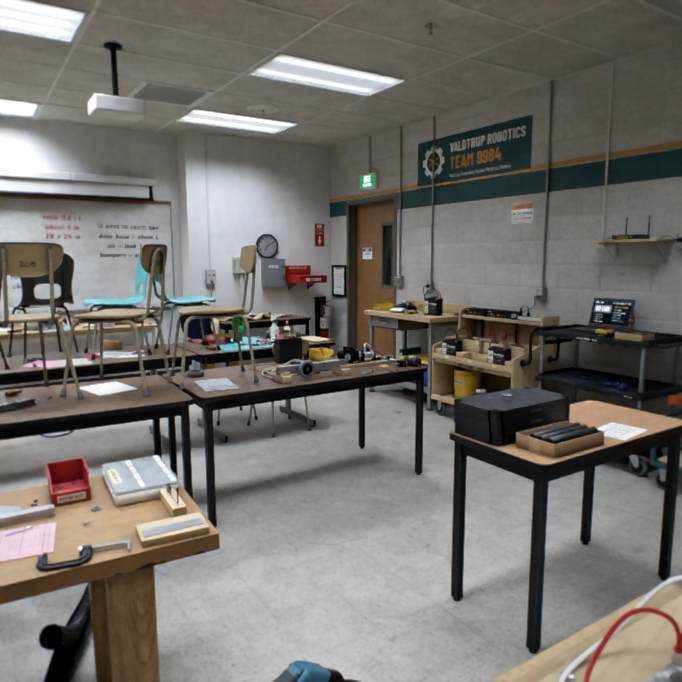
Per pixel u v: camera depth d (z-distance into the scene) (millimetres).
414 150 6296
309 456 4314
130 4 3359
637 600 936
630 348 4424
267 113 5821
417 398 3865
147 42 3946
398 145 6512
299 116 5996
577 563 2787
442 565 2773
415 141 6271
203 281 6971
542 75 4685
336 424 5150
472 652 2159
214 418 5357
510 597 2509
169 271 7021
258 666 2088
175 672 2059
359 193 7209
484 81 4832
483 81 4832
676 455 2544
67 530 1543
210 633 2273
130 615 1490
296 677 1698
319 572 2714
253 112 5794
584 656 766
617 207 4421
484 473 3961
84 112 5809
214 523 3144
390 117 6051
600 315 4485
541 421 2335
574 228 4742
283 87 4984
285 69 4508
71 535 1515
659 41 3957
